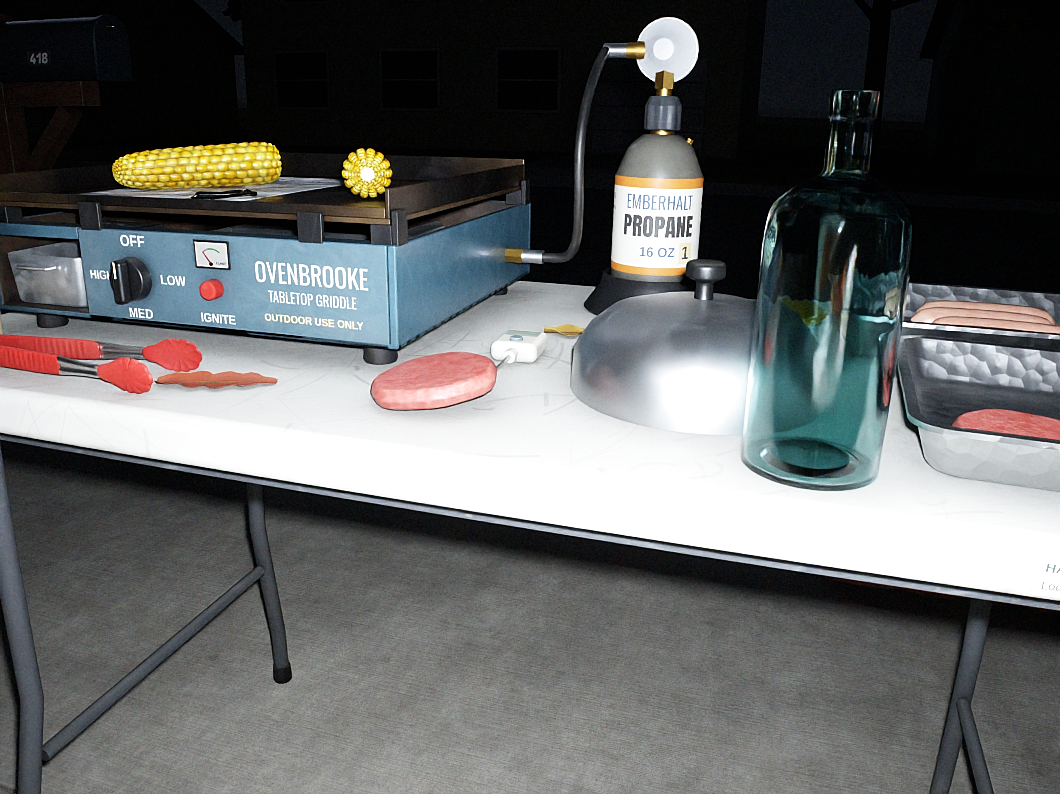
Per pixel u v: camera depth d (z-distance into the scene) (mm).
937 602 1741
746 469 550
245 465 615
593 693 1458
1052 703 1431
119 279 759
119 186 968
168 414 632
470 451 571
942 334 760
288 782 1246
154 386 691
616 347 639
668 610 1707
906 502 505
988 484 531
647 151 904
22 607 873
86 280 805
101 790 1215
